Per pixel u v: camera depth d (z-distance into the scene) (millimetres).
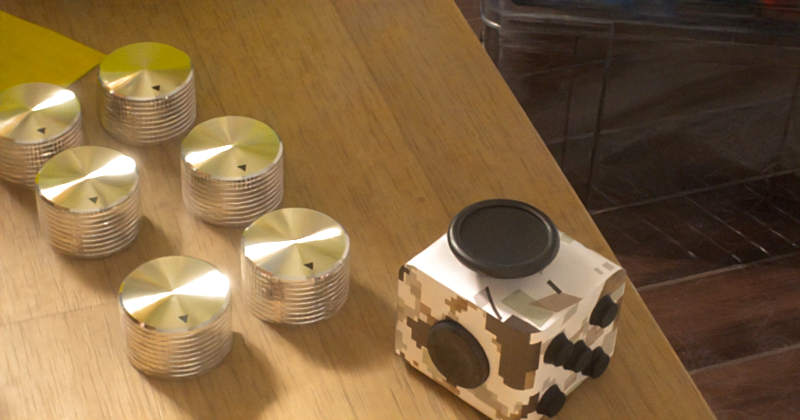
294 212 412
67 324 404
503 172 450
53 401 386
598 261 378
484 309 366
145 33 489
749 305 1862
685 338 1822
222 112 464
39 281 414
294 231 408
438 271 374
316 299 401
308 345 402
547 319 364
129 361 396
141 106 443
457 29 496
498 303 367
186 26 492
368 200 440
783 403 1758
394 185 445
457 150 456
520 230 375
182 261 398
